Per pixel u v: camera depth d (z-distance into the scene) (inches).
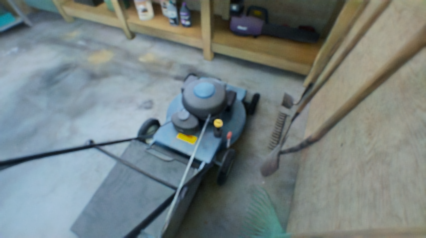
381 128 20.09
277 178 44.49
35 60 76.93
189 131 41.65
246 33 66.77
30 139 53.10
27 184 45.14
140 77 68.59
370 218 16.96
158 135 44.07
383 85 22.69
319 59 54.11
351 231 12.80
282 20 70.96
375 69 26.06
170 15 71.10
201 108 41.14
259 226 38.50
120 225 28.68
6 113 59.40
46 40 86.57
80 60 76.12
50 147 51.32
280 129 52.63
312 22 67.05
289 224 37.31
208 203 41.47
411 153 15.19
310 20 66.86
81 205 41.88
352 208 19.96
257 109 57.79
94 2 86.04
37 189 44.33
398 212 14.39
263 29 63.30
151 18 78.88
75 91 64.87
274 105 58.61
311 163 37.71
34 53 80.14
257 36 66.86
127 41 84.22
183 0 82.78
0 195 43.69
